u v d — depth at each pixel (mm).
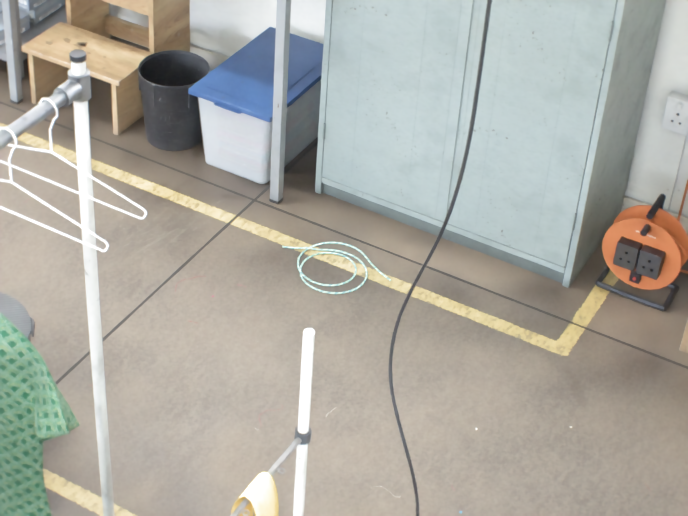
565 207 4202
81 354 4000
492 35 4009
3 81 5109
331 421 3852
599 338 4184
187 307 4187
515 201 4284
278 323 4155
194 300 4214
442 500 3648
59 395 2184
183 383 3933
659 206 4182
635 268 4254
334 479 3685
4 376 2223
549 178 4176
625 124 4267
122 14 5333
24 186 4612
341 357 4056
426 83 4214
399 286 4321
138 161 4759
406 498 3647
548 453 3802
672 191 4542
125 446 3732
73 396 3866
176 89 4645
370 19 4191
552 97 4019
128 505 3571
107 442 2945
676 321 4266
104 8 5164
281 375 3983
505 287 4347
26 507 2413
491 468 3747
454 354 4093
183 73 4862
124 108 4848
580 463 3778
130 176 4688
